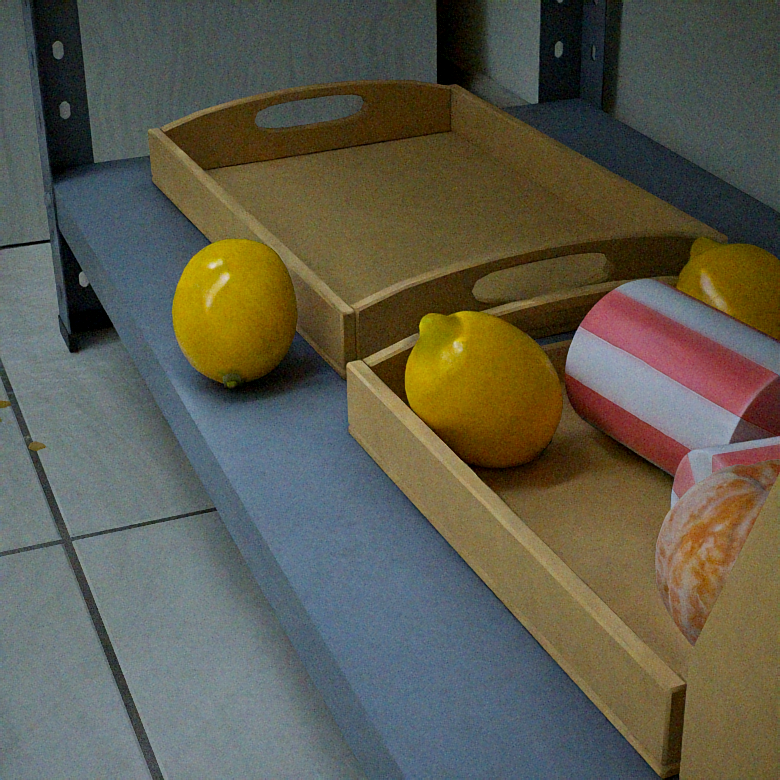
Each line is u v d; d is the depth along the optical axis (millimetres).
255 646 780
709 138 1047
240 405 748
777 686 400
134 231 953
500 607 597
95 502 906
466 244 911
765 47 968
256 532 654
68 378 1049
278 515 659
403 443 660
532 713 541
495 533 591
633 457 687
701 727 450
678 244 820
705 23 1027
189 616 804
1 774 700
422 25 1309
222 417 738
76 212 983
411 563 625
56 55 1211
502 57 1330
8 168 1234
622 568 610
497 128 1033
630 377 648
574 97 1180
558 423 667
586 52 1159
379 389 681
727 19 1002
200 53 1251
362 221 947
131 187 1023
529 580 572
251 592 822
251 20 1255
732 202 978
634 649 513
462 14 1392
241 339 736
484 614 594
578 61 1169
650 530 634
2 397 1026
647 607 587
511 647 575
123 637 789
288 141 1050
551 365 663
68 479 930
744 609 412
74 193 1014
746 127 1004
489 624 588
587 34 1152
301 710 735
